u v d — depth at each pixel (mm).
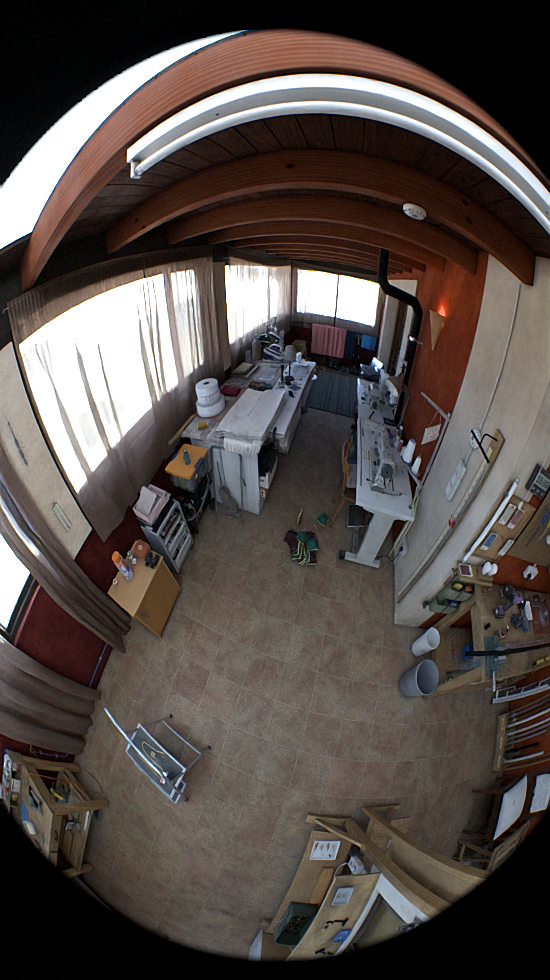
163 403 1857
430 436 1321
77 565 1128
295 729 1343
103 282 853
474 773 640
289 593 2082
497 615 902
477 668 838
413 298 1751
